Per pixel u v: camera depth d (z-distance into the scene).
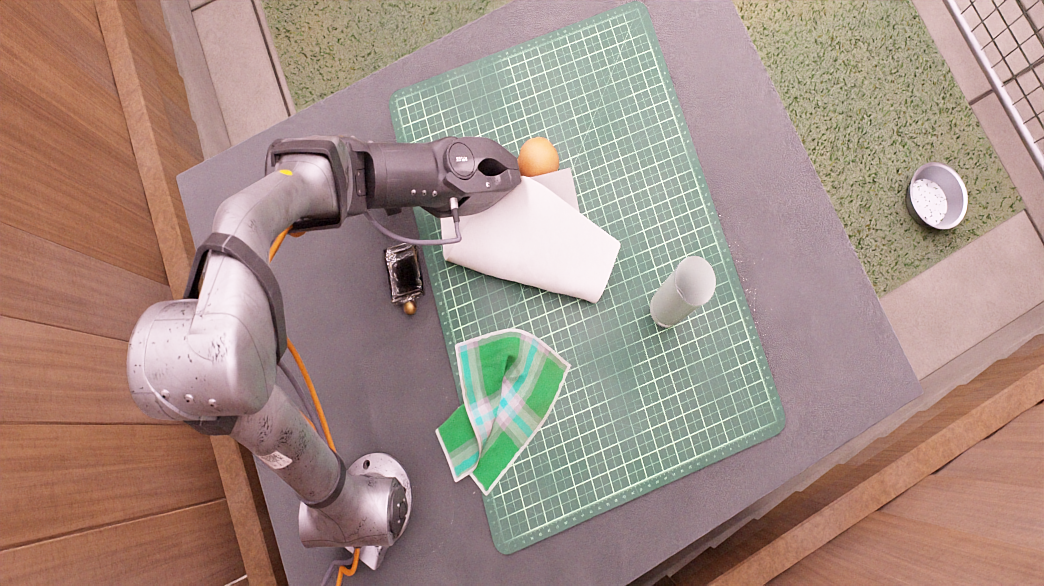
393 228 0.857
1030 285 1.505
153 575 0.743
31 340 0.683
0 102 0.779
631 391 0.811
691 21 0.921
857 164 1.565
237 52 1.620
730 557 0.988
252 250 0.399
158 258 1.027
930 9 1.651
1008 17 1.646
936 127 1.585
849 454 1.274
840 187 1.552
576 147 0.878
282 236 0.563
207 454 0.955
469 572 0.770
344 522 0.633
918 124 1.586
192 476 0.898
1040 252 1.521
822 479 1.238
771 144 0.883
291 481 0.518
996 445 0.932
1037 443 0.864
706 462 0.794
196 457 0.923
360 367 0.819
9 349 0.650
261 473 0.793
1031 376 0.999
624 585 0.769
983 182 1.556
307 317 0.832
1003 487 0.805
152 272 0.997
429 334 0.828
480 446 0.777
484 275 0.841
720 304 0.834
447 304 0.833
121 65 1.101
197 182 0.869
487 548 0.776
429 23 1.639
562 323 0.828
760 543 0.972
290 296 0.838
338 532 0.644
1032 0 1.657
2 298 0.670
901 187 1.551
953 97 1.601
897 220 1.532
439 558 0.773
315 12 1.644
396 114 0.887
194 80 1.481
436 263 0.844
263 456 0.467
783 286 0.842
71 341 0.745
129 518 0.743
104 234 0.899
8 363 0.643
